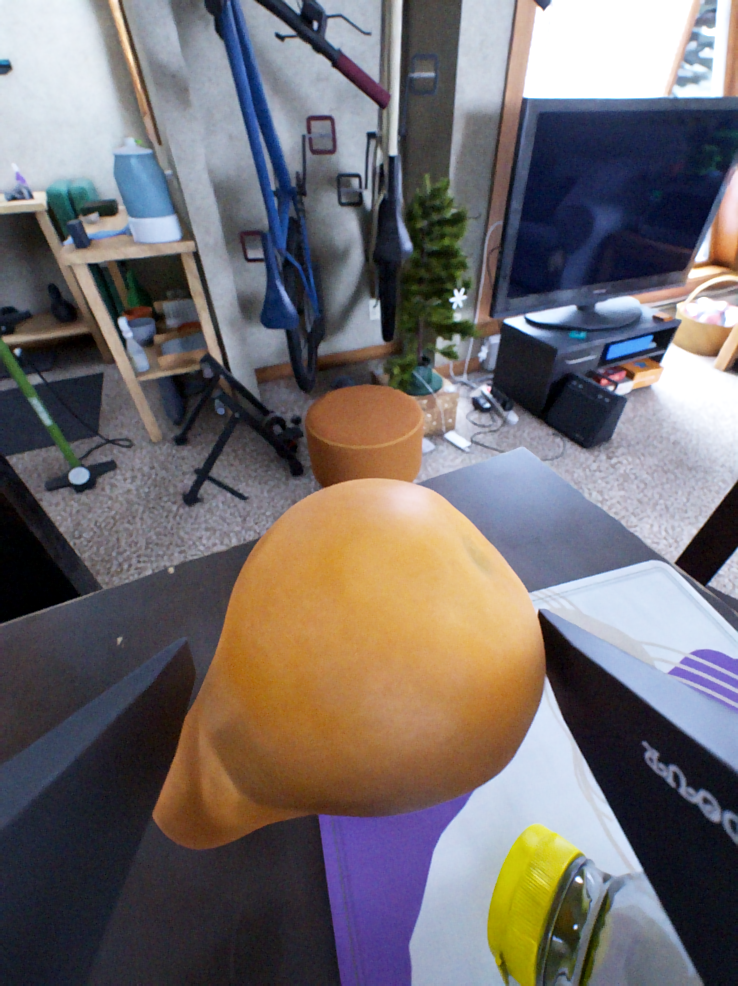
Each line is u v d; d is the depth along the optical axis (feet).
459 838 0.545
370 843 0.543
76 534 5.047
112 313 8.213
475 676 0.208
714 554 1.403
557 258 6.069
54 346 9.365
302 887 0.520
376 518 0.240
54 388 7.829
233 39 3.052
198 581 0.870
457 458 6.063
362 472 4.234
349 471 4.245
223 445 5.164
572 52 5.604
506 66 5.304
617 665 0.228
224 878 0.527
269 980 0.463
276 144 4.377
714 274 9.398
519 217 5.483
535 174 5.217
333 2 5.274
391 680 0.197
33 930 0.166
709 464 5.876
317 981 0.462
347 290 7.552
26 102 7.145
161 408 7.251
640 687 0.209
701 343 8.393
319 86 5.706
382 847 0.539
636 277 6.827
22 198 6.898
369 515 0.242
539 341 6.315
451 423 6.548
